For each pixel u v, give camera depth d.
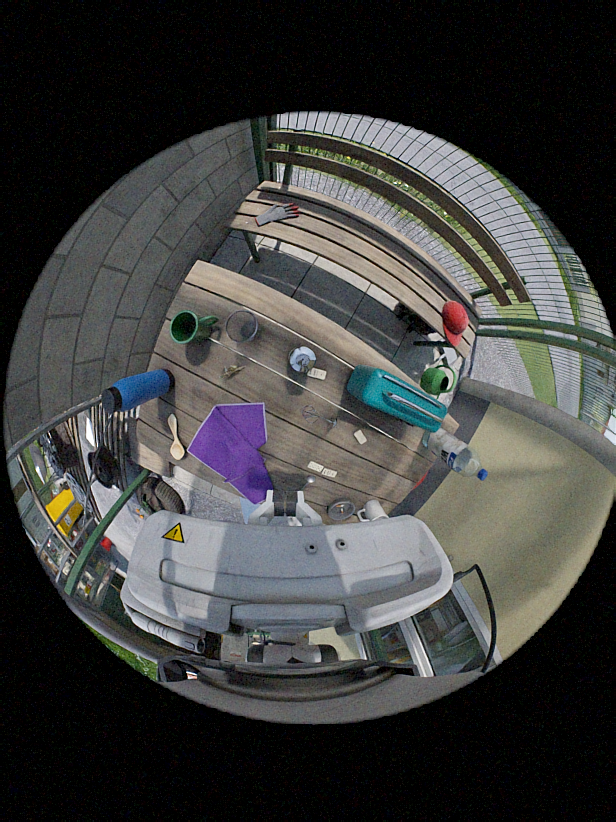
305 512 0.131
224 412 0.509
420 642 0.475
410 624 0.670
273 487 0.620
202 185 0.251
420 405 0.402
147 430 0.493
